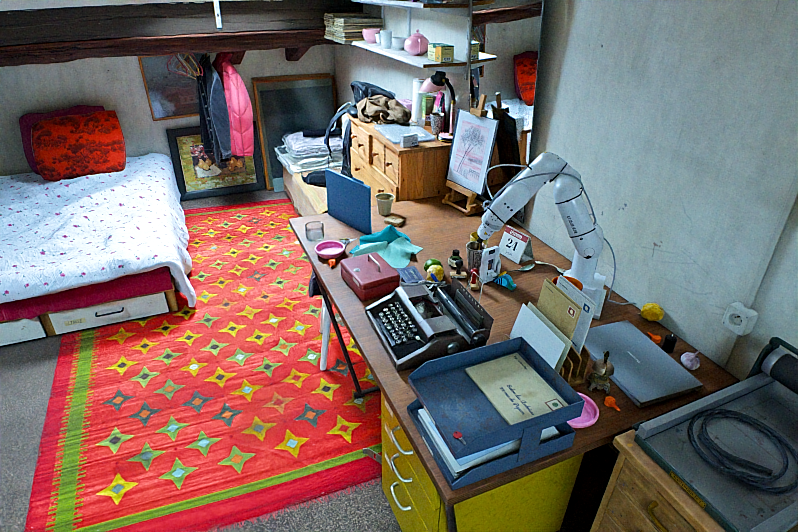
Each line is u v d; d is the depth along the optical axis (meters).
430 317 1.615
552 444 1.193
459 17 2.489
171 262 2.758
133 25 3.140
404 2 2.454
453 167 2.498
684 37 1.411
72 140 3.638
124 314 2.847
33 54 3.113
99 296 2.726
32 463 2.019
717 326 1.494
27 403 2.310
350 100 4.307
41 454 2.056
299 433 2.197
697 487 0.979
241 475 2.002
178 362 2.584
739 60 1.279
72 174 3.699
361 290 1.756
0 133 3.758
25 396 2.349
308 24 3.554
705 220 1.468
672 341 1.523
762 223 1.309
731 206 1.383
